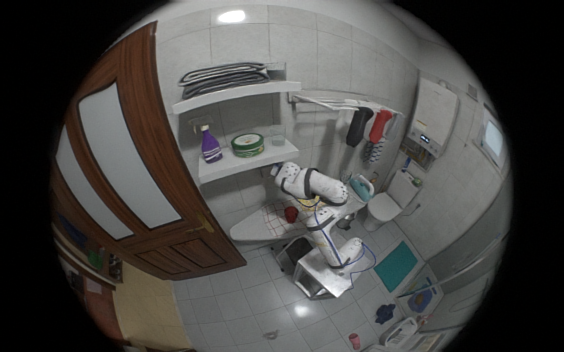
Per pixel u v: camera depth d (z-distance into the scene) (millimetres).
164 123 385
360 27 319
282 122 743
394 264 1371
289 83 424
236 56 403
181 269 1116
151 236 689
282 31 347
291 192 574
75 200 210
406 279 1185
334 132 917
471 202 568
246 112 632
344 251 522
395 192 1541
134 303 851
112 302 619
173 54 265
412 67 575
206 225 819
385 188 1872
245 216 1178
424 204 1264
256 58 440
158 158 447
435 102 562
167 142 427
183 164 547
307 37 394
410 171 1376
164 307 993
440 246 1015
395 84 723
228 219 1124
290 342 880
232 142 624
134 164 412
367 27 308
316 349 786
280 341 892
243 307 1179
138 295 977
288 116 728
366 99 756
